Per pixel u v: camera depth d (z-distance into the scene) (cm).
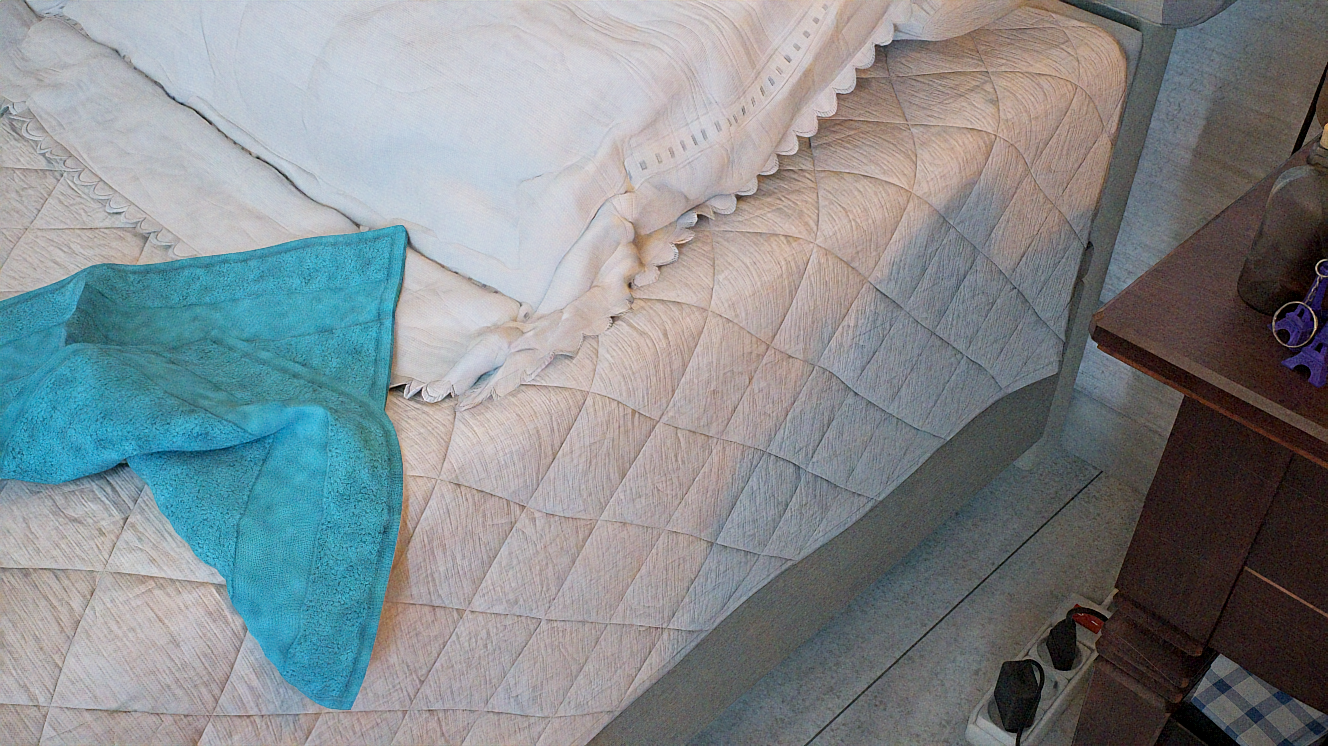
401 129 71.0
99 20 92.8
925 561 128.8
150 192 79.3
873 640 121.4
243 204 77.8
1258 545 72.2
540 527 71.1
